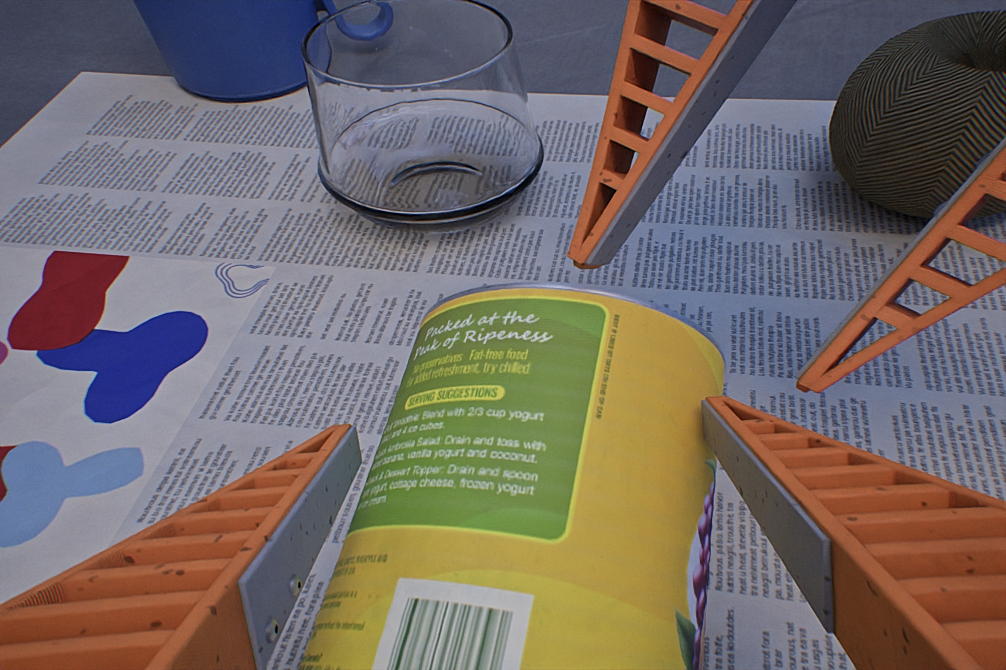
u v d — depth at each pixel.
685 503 0.163
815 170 0.373
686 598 0.156
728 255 0.337
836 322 0.308
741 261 0.334
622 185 0.158
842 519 0.108
